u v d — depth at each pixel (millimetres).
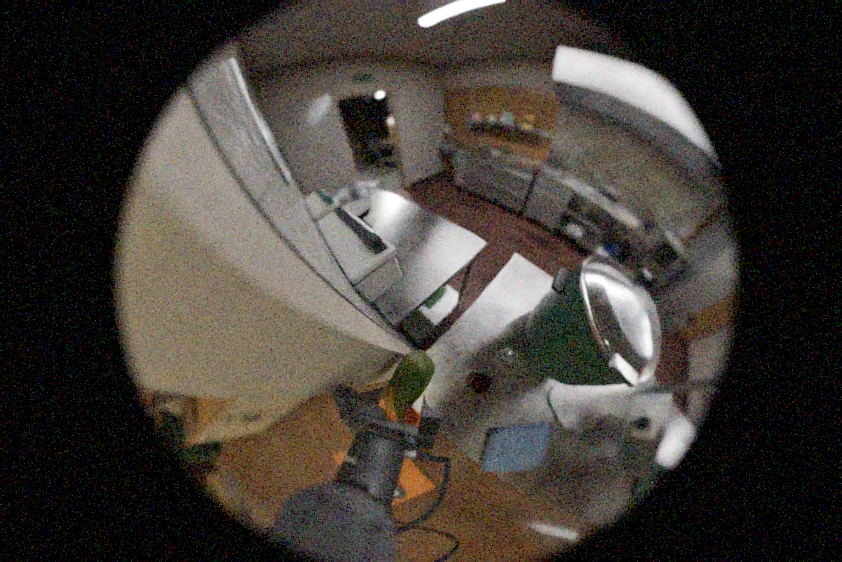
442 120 2303
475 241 717
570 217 1935
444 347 457
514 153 1963
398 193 2954
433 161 3001
